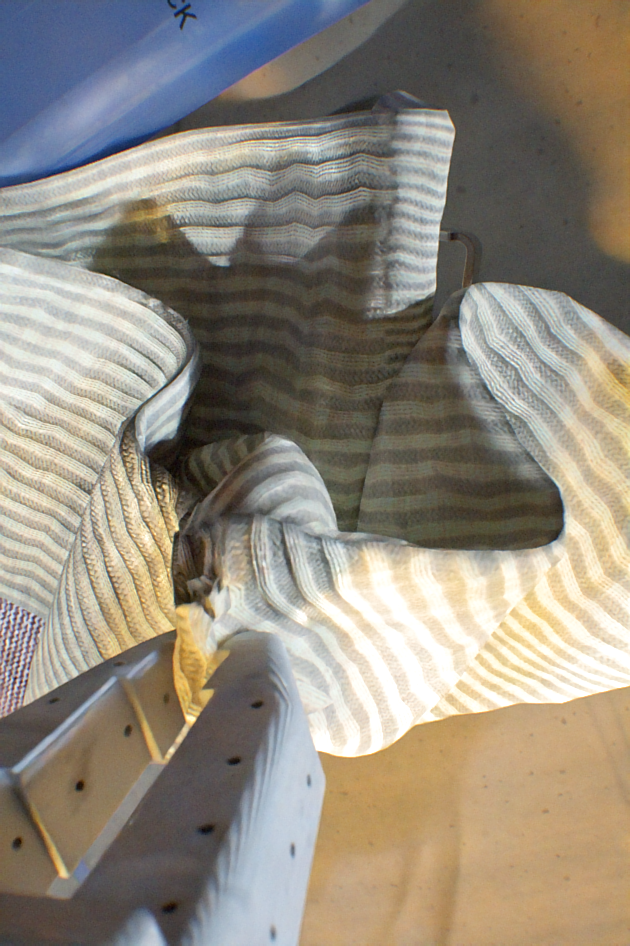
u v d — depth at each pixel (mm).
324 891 208
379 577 113
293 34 137
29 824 92
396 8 142
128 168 154
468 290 131
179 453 169
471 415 124
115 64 133
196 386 160
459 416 125
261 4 125
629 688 164
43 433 178
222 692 97
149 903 65
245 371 166
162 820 76
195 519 116
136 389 172
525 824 182
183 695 107
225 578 108
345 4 133
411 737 185
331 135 136
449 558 111
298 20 132
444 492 131
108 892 67
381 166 127
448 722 181
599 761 171
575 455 136
